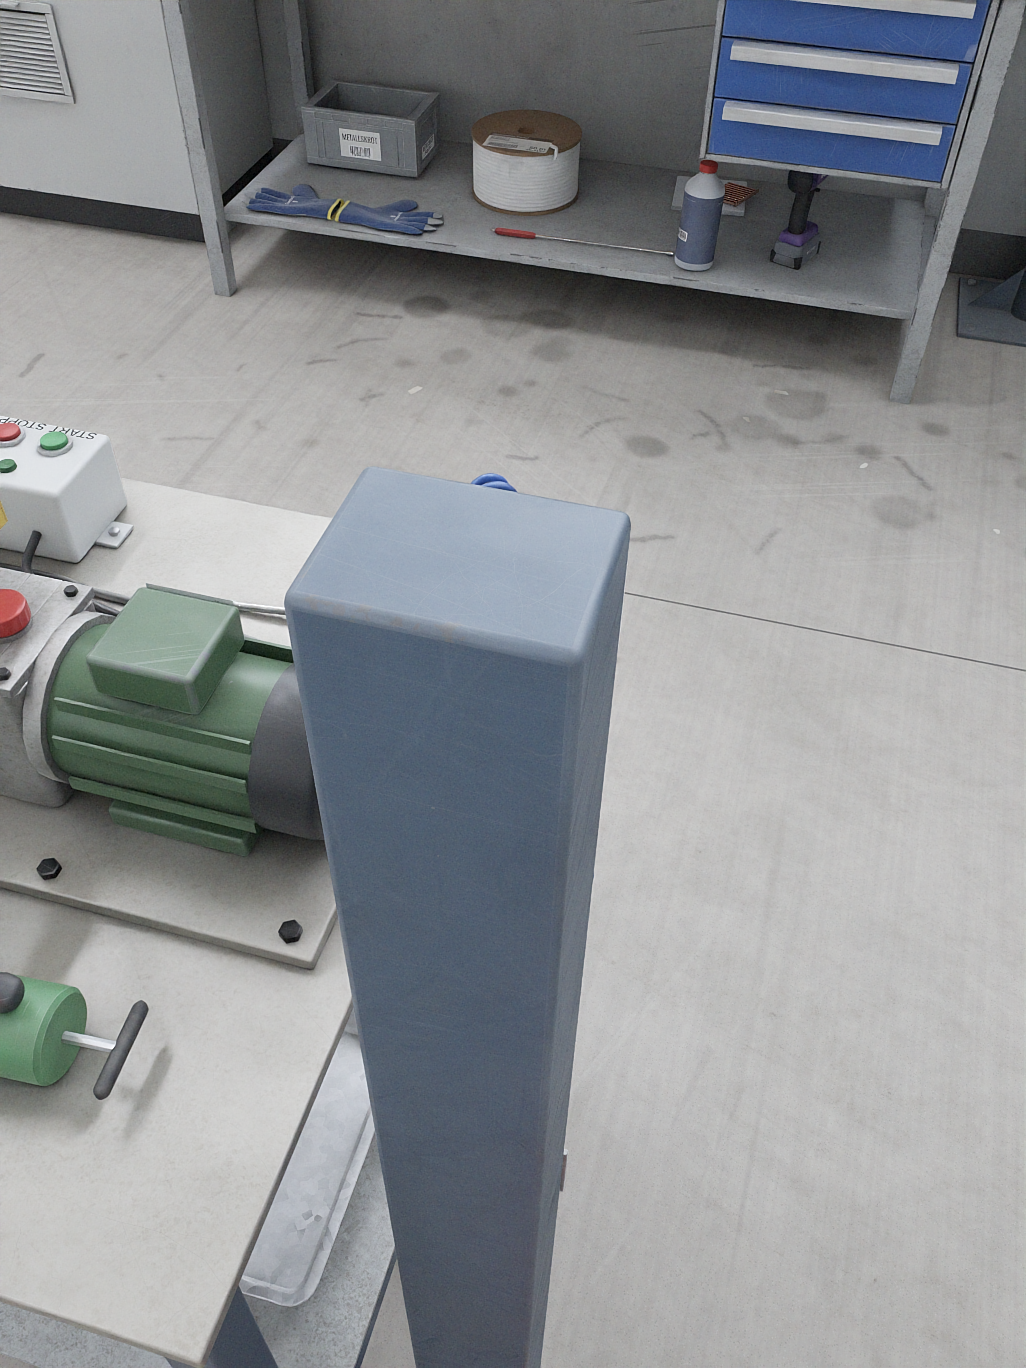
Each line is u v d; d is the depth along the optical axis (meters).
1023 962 1.683
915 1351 1.334
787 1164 1.479
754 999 1.637
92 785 0.757
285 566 1.004
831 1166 1.478
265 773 0.708
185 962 0.740
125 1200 0.639
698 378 2.742
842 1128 1.512
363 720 0.366
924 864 1.799
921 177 2.334
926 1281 1.386
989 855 1.812
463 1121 0.561
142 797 0.751
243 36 3.089
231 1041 0.704
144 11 2.727
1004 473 2.500
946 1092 1.547
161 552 1.015
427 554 0.351
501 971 0.452
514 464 2.498
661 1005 1.629
